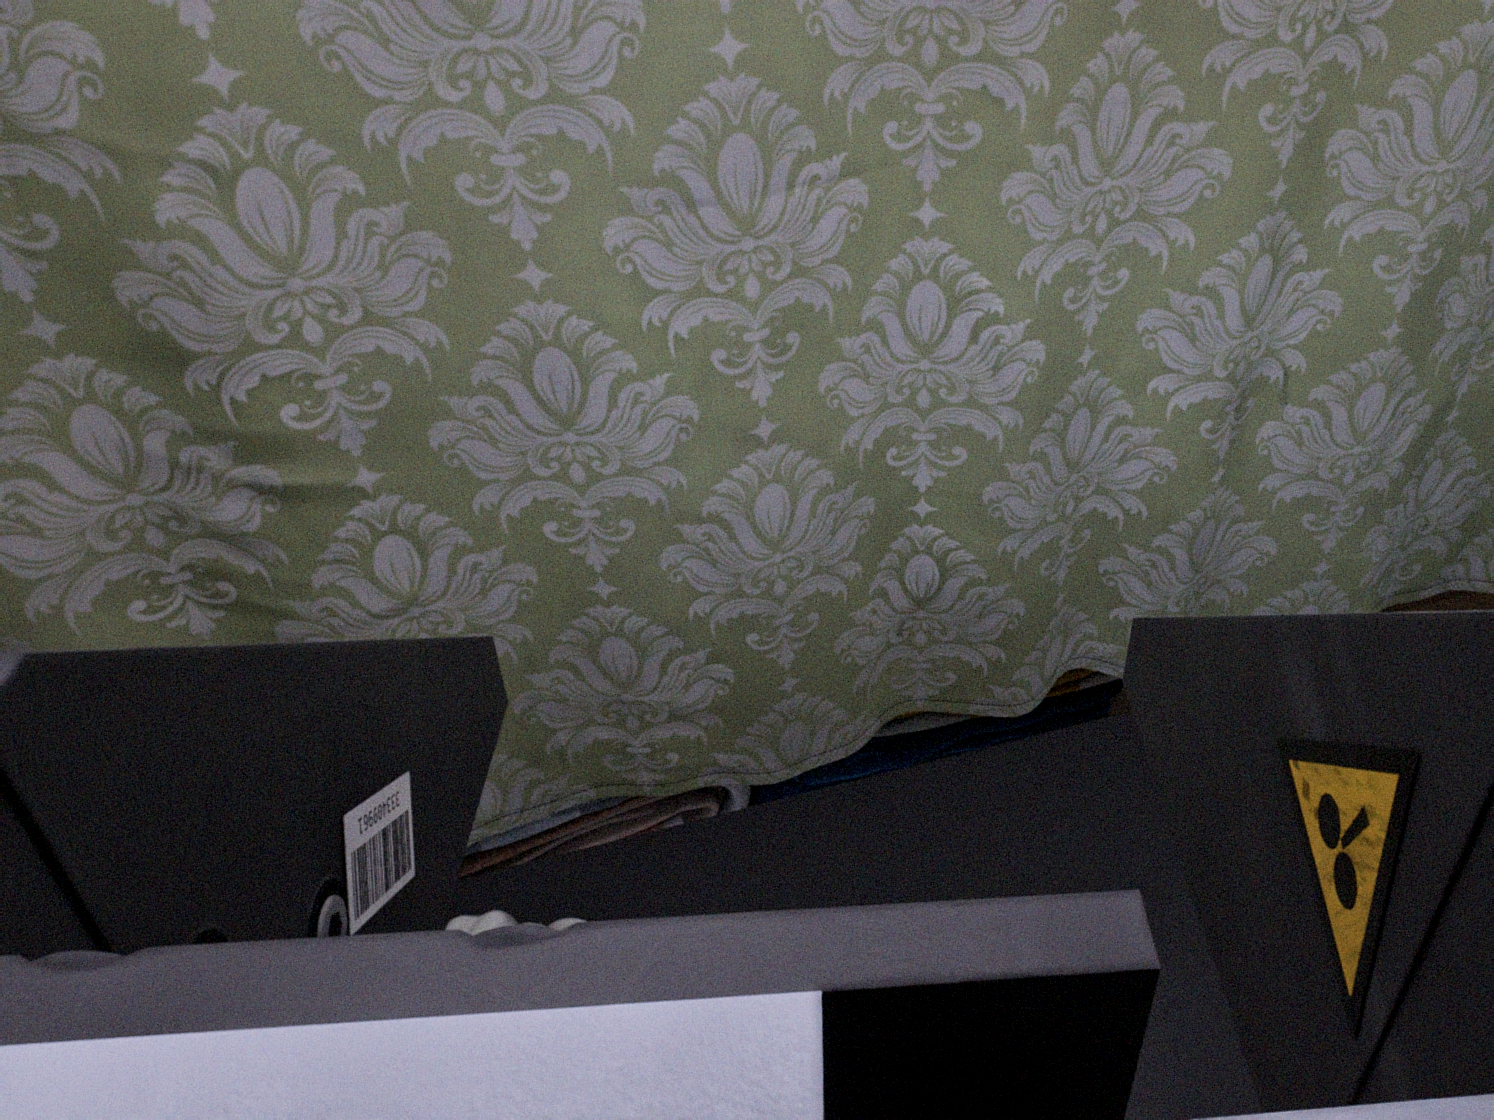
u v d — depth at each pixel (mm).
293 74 375
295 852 93
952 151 470
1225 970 127
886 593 615
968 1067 53
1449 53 500
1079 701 974
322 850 98
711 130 419
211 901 81
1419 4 488
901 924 51
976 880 604
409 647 120
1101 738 676
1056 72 453
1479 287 606
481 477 484
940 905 52
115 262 384
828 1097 53
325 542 470
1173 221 524
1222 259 532
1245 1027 121
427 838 124
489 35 383
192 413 421
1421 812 84
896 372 534
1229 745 124
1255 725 116
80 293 391
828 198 461
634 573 533
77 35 343
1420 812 84
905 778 649
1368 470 648
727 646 576
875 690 650
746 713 606
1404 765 86
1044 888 602
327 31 369
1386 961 90
